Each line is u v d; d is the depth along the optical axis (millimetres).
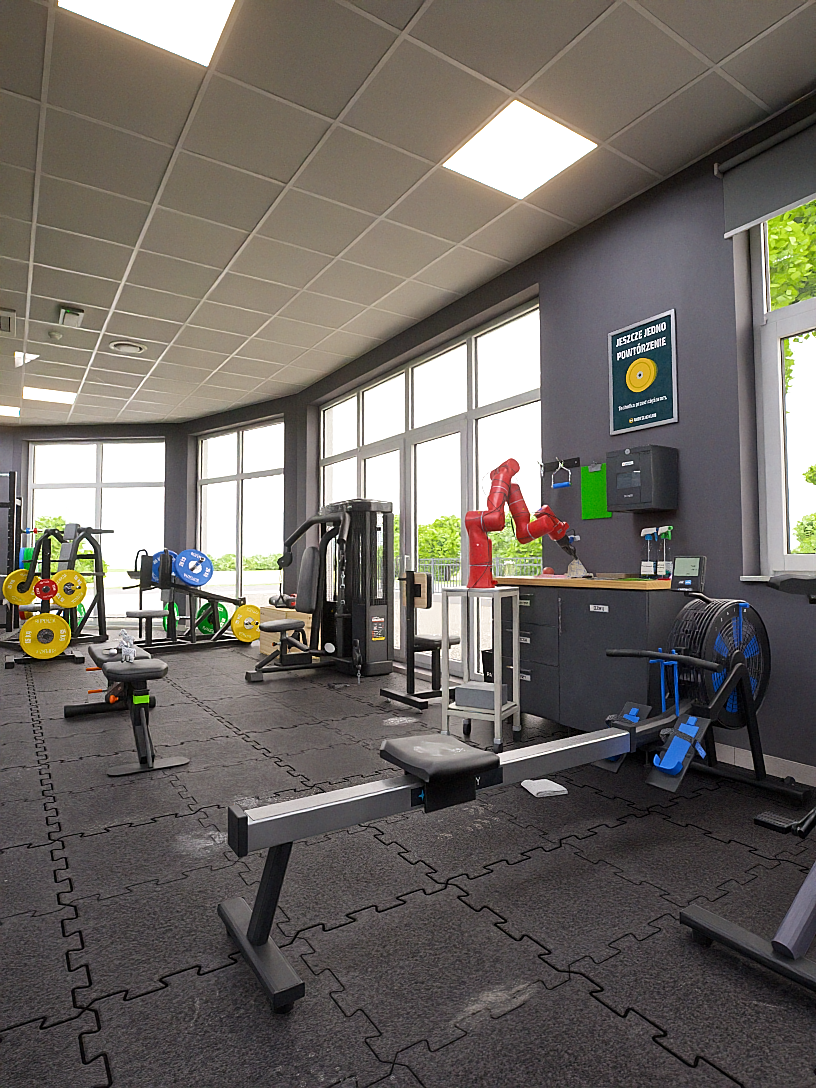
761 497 3068
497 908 1757
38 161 3186
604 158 3204
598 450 3735
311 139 3056
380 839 2206
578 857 2061
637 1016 1324
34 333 5618
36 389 7424
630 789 2678
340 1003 1372
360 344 5982
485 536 3365
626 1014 1331
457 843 2172
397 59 2560
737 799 2549
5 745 3328
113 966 1495
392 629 5472
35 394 7644
